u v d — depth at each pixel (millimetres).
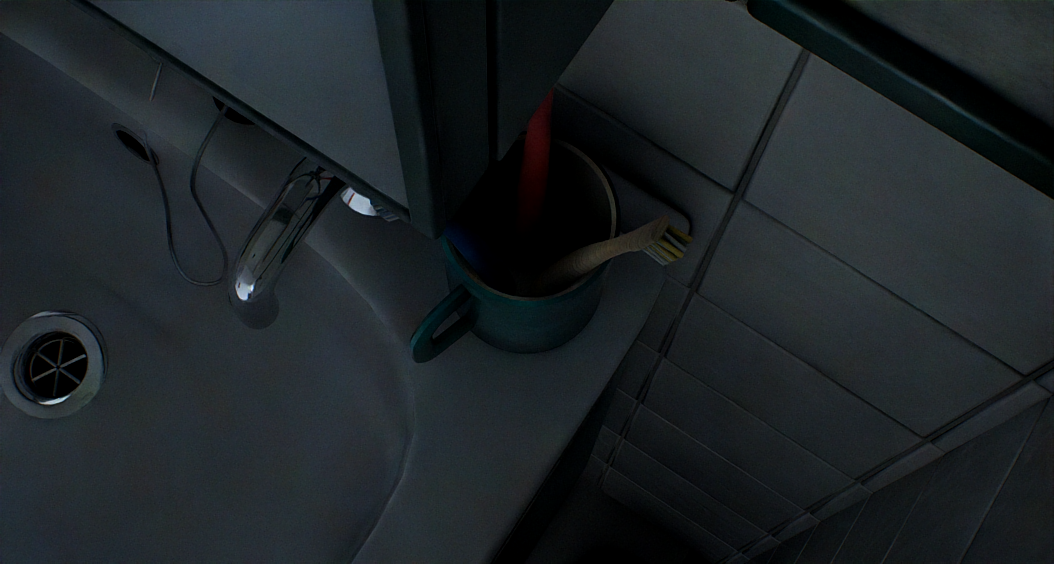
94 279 831
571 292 590
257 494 792
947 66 455
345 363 796
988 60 438
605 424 1205
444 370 676
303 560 771
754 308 736
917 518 714
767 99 532
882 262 593
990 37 427
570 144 609
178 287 826
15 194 843
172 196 792
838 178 551
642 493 1376
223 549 783
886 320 644
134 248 831
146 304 826
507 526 658
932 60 453
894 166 516
